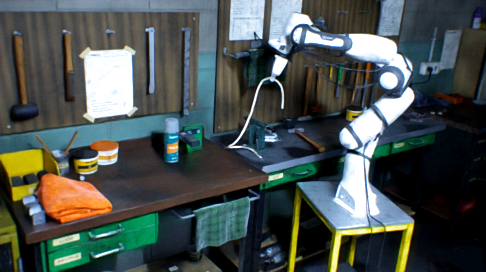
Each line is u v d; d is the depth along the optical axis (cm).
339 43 192.5
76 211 162.4
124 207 174.0
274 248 267.2
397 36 321.4
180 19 222.3
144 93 222.9
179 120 241.2
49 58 193.1
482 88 365.6
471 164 307.8
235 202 196.9
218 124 254.3
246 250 224.8
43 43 190.0
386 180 361.9
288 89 276.7
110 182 192.8
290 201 310.5
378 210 215.2
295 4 260.4
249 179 204.9
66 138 209.2
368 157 214.0
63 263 168.2
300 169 241.9
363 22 297.2
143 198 181.6
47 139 204.4
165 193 186.7
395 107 195.6
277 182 234.8
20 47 180.4
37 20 186.1
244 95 258.7
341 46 192.4
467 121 311.3
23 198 167.2
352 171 215.3
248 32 247.5
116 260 244.3
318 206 217.1
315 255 275.8
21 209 168.0
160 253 259.8
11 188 172.7
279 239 284.6
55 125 202.8
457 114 323.5
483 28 371.8
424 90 363.6
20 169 193.2
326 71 290.9
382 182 363.4
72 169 202.4
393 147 285.5
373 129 203.6
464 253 320.3
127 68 214.0
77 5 194.9
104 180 194.2
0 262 192.4
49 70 194.5
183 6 223.1
